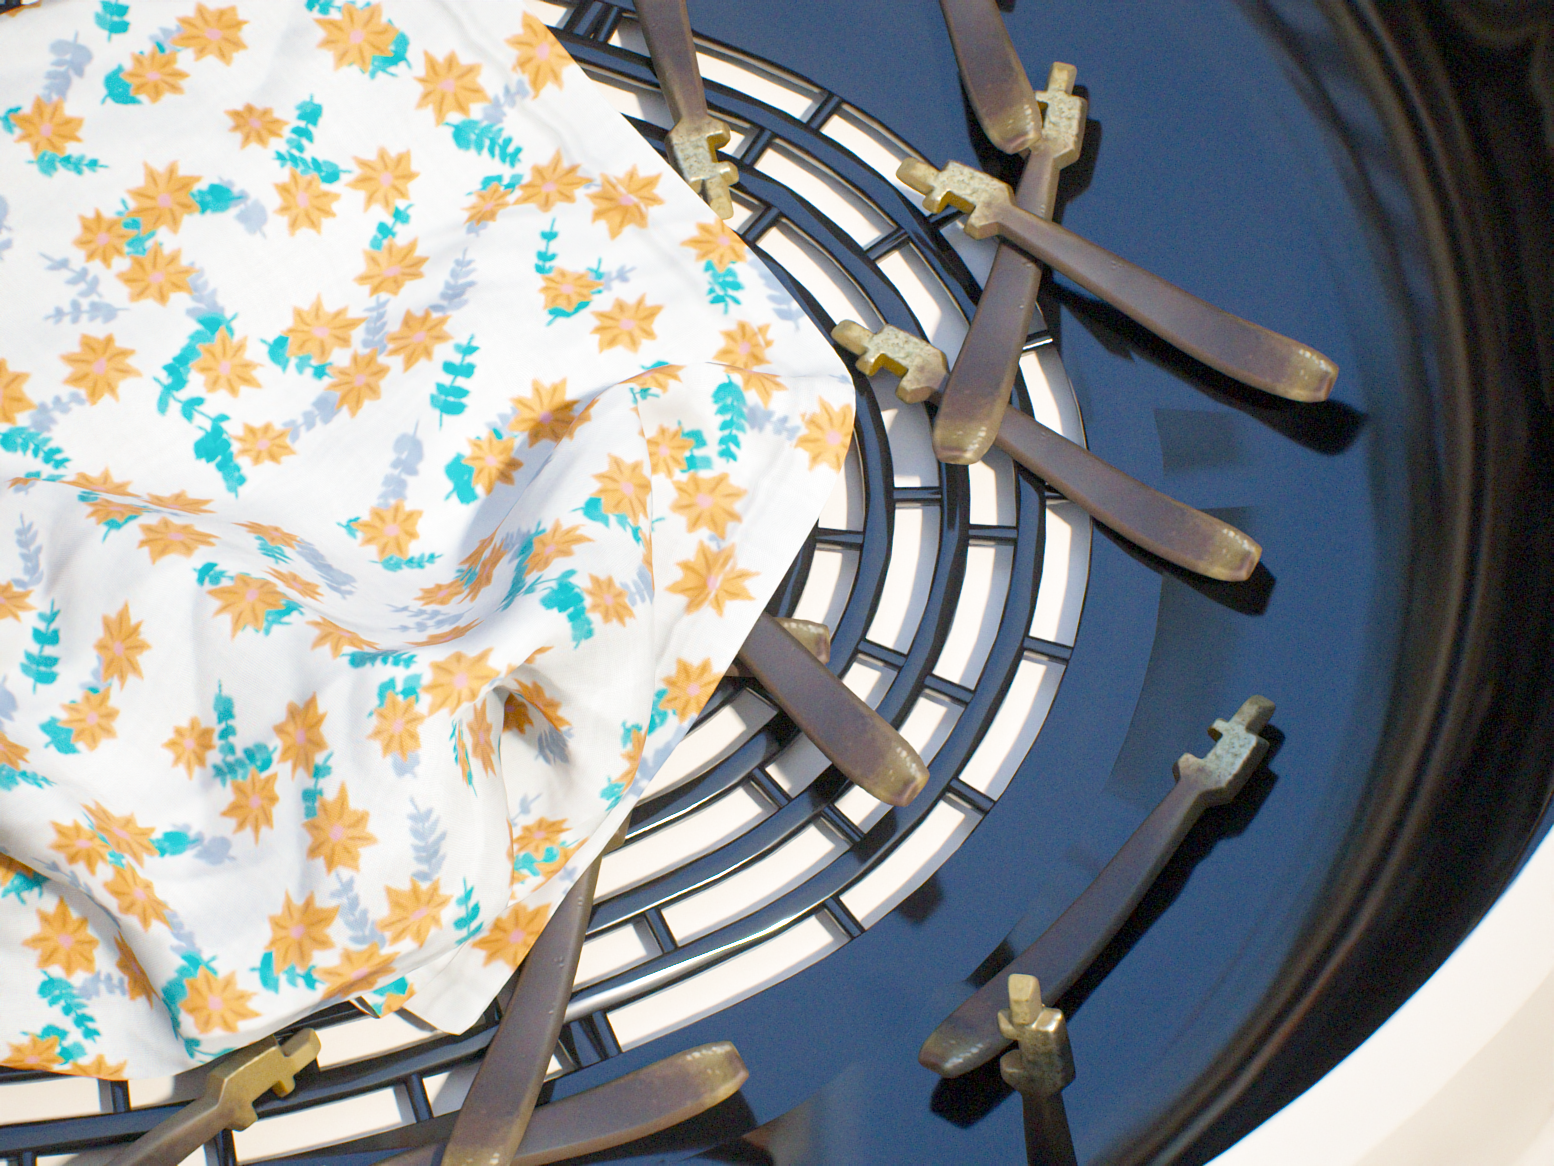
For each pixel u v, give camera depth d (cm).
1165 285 69.4
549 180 71.1
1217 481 68.7
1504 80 67.3
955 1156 63.5
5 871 65.7
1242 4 71.7
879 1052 64.6
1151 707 67.1
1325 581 67.6
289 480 68.6
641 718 64.4
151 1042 64.3
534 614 62.8
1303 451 68.7
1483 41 67.7
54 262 69.8
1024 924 65.5
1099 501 68.5
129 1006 64.6
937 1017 64.8
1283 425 69.0
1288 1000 63.7
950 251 71.0
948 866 66.0
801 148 72.0
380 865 62.5
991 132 70.7
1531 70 66.4
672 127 71.7
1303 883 65.0
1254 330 68.9
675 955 65.4
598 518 64.5
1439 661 66.0
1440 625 66.3
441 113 71.4
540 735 65.7
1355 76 70.4
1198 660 67.3
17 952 65.1
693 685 66.3
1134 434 69.4
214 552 65.2
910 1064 64.4
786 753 67.7
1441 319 68.5
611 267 70.1
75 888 64.0
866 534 68.6
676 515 67.4
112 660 65.3
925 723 67.9
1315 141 70.7
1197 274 70.4
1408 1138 53.1
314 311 70.4
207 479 68.6
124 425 68.7
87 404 68.8
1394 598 67.1
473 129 71.4
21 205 70.0
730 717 67.9
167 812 64.5
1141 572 68.2
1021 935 65.4
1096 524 68.7
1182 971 64.7
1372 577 67.4
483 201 71.2
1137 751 66.7
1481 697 64.9
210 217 70.0
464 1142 63.2
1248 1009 63.9
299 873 63.0
